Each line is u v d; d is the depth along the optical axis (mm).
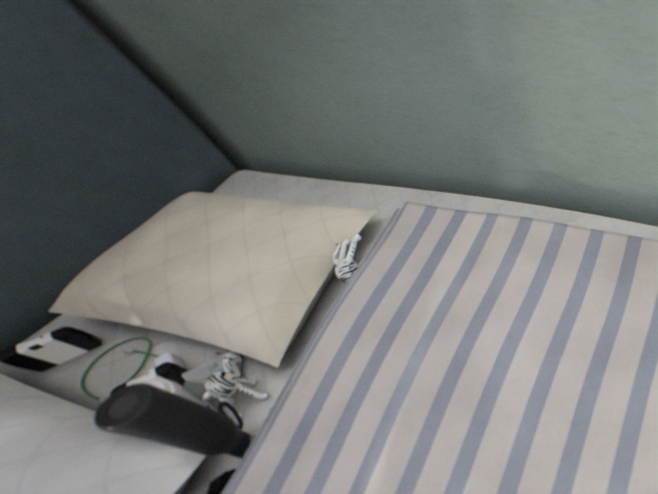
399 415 601
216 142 1074
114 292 712
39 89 753
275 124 951
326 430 588
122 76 843
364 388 622
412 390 620
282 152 1041
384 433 587
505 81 724
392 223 831
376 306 698
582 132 790
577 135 799
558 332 666
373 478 554
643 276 719
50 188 786
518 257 744
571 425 593
